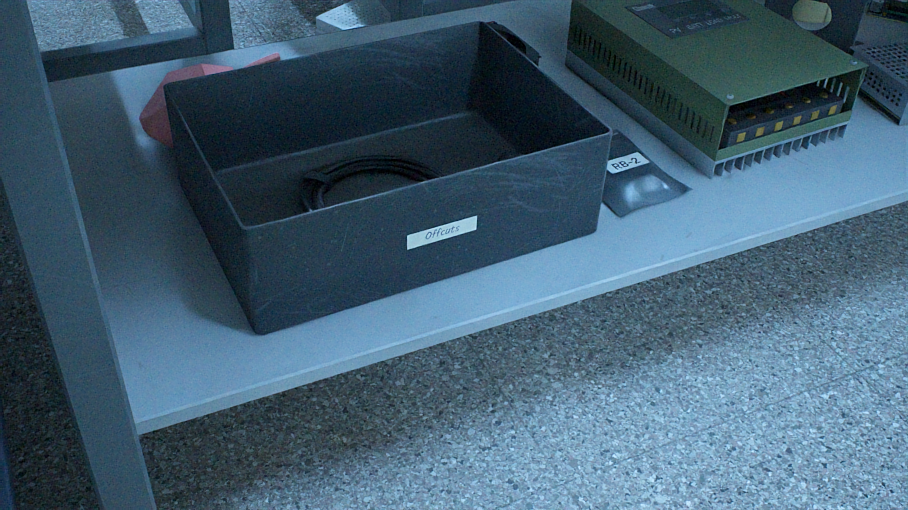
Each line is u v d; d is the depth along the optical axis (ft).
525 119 3.448
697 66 3.493
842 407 3.601
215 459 3.329
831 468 3.375
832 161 3.595
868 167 3.570
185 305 2.877
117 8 6.065
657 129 3.674
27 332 3.787
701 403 3.596
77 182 3.352
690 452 3.412
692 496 3.264
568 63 4.099
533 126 3.409
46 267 1.986
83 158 3.469
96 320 2.116
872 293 4.118
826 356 3.810
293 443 3.393
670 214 3.305
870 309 4.037
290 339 2.777
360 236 2.731
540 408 3.554
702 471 3.348
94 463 2.359
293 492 3.230
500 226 2.972
